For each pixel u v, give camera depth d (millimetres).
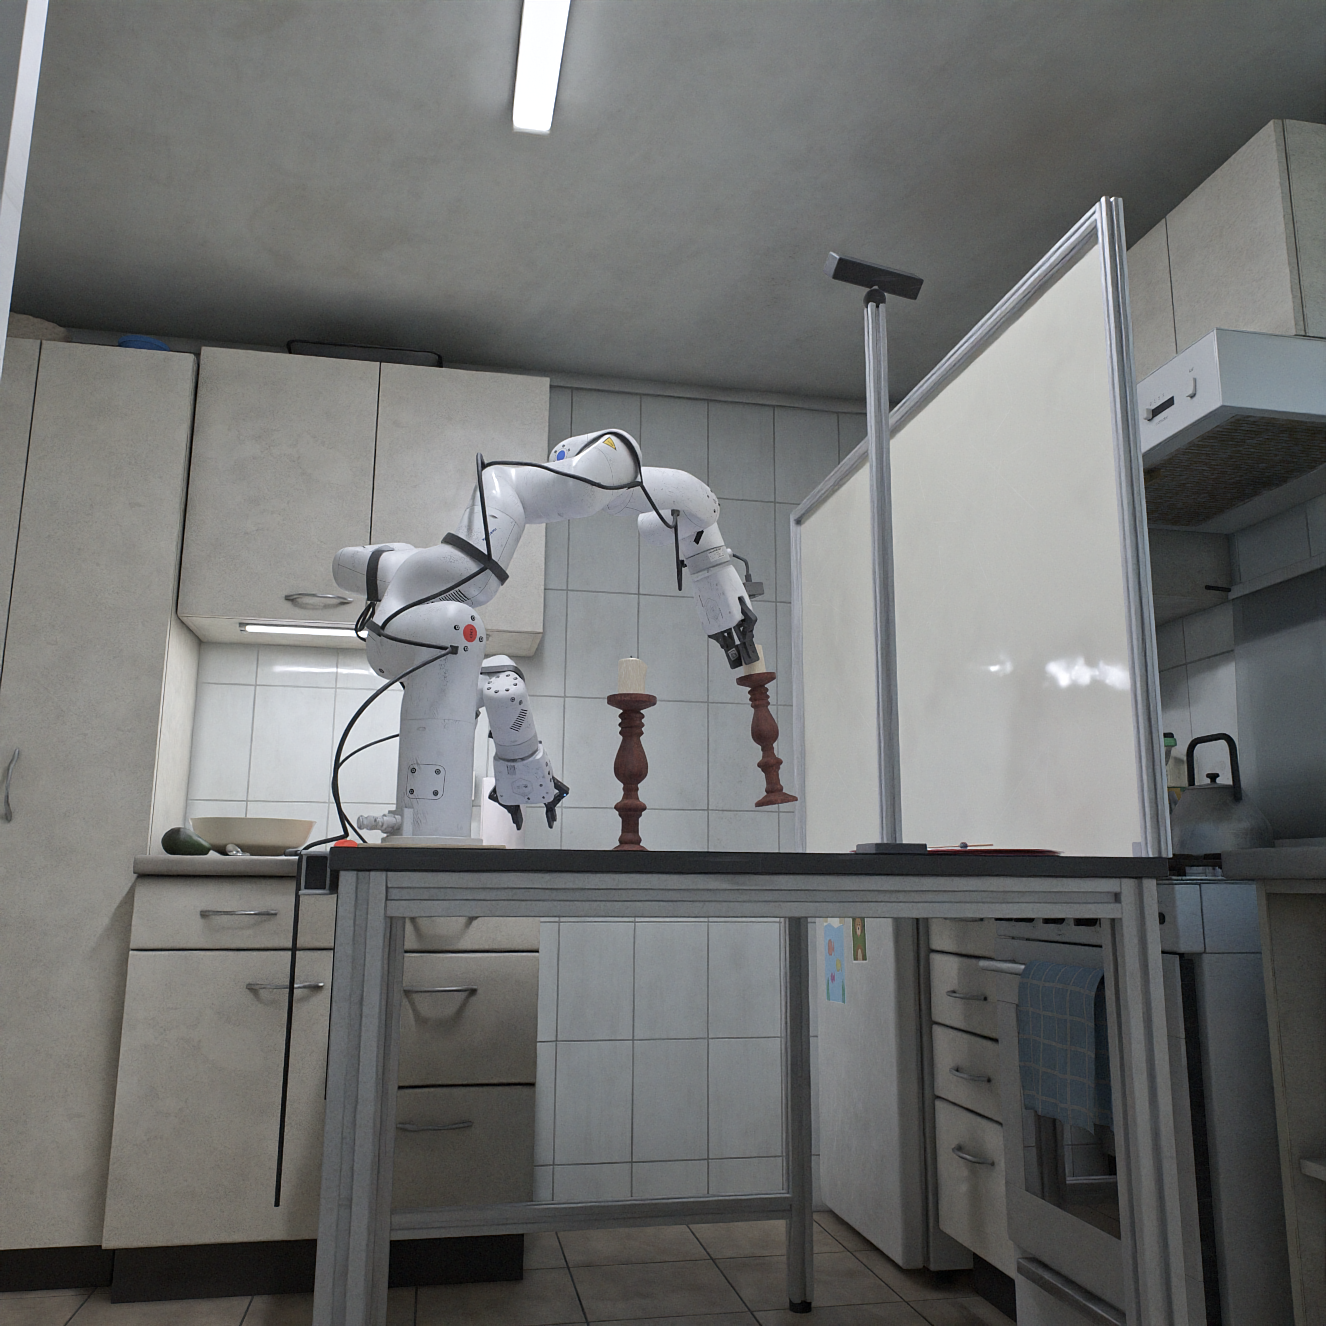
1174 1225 1218
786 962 2444
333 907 2485
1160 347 2233
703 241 2629
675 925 3091
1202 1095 1633
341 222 2564
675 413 3369
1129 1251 1234
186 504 2755
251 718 2978
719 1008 3073
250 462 2779
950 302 2896
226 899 2446
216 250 2682
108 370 2714
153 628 2625
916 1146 2496
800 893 1214
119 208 2517
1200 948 1658
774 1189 3013
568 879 1158
